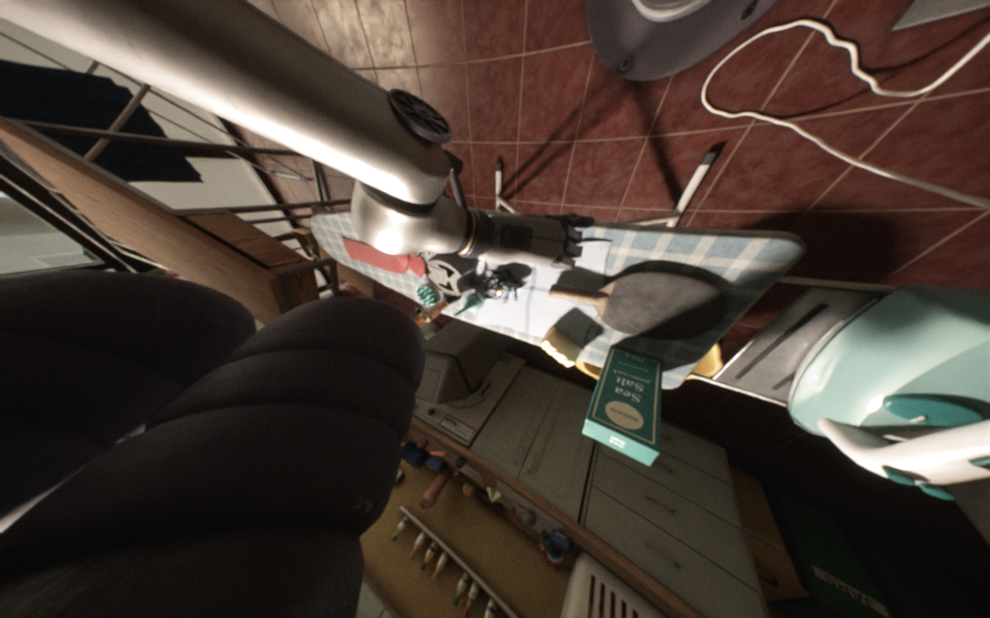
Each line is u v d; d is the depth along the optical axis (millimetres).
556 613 1489
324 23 1386
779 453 1542
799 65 833
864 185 894
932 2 743
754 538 1482
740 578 1195
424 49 1220
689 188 1013
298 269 1144
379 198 224
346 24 1336
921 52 776
